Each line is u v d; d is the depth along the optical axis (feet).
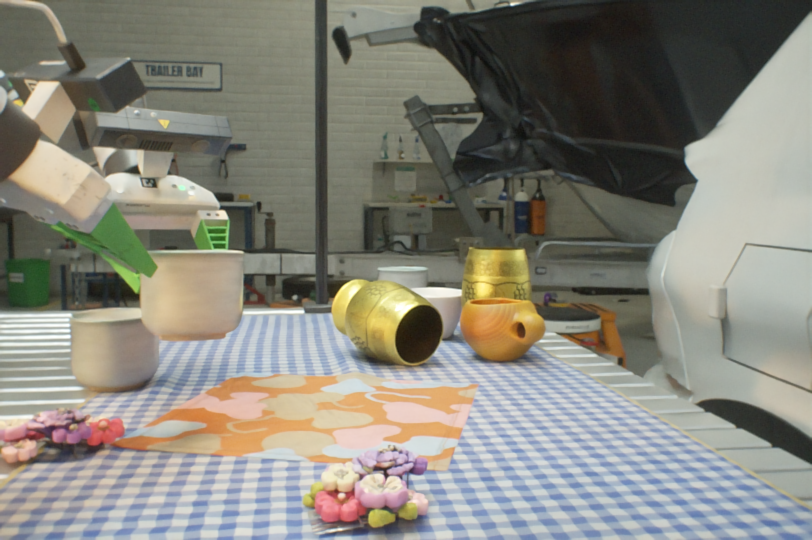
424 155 25.579
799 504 1.621
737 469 1.828
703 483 1.736
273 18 24.564
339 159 25.223
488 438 2.047
